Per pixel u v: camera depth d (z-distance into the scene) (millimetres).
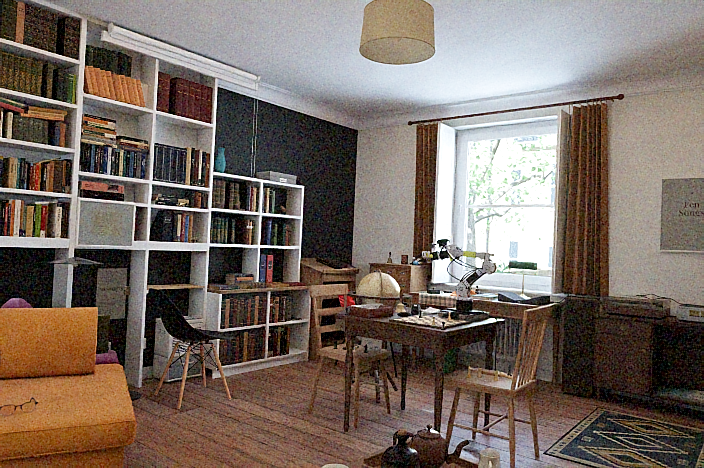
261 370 4924
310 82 5170
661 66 4309
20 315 2718
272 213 5263
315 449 3106
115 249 4251
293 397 4121
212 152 4675
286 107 5647
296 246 5510
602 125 4682
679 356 4367
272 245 5300
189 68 4443
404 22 2668
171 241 4434
